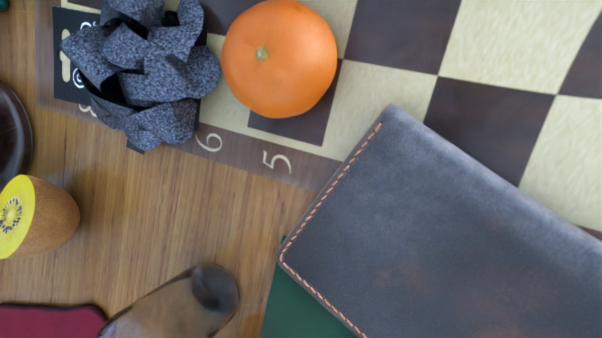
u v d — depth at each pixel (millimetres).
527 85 158
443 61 167
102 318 264
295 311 213
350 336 203
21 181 239
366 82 180
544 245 151
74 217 244
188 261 236
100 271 264
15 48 259
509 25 157
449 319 170
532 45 156
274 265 214
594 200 156
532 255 153
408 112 176
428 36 168
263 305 221
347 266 185
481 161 168
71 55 188
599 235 158
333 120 189
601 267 146
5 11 256
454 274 166
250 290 222
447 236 164
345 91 185
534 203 151
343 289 188
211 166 219
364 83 181
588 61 151
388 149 166
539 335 158
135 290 255
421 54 170
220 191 220
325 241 187
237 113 208
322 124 191
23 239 219
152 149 233
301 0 186
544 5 153
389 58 175
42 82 256
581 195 157
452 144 161
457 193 159
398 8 171
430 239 167
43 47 251
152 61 189
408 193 167
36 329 287
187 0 203
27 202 227
